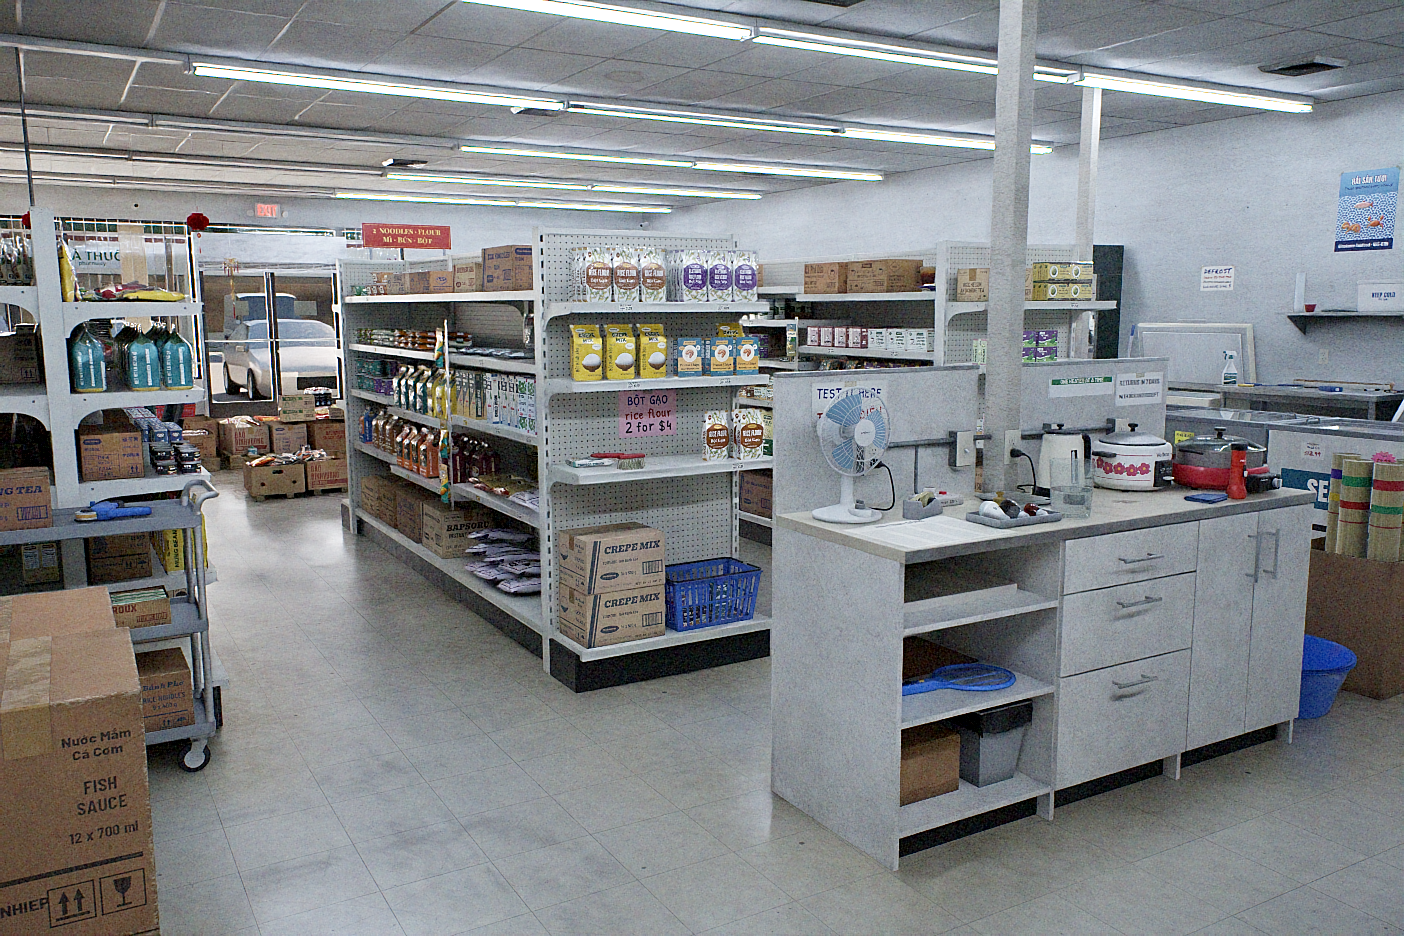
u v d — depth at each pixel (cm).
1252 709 379.0
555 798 352.2
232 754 389.0
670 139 1009.4
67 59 690.4
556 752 388.3
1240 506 361.0
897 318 655.0
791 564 337.3
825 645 325.4
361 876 305.3
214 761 383.2
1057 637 328.1
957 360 566.4
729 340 464.9
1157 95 815.1
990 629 351.1
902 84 764.8
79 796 136.5
